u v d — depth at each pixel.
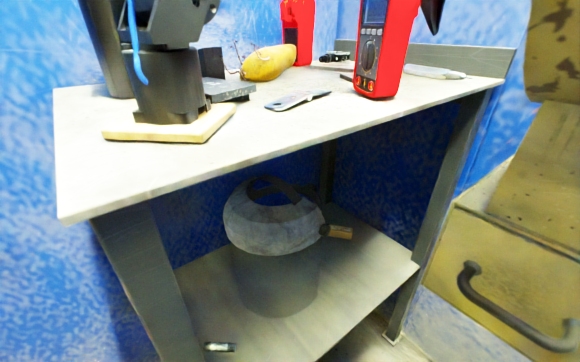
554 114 0.154
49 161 0.474
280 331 0.568
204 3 0.205
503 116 0.513
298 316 0.597
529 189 0.166
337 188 0.970
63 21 0.413
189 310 0.610
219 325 0.580
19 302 0.536
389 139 0.731
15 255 0.500
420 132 0.655
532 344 0.184
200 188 0.687
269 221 0.470
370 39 0.331
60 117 0.294
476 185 0.214
